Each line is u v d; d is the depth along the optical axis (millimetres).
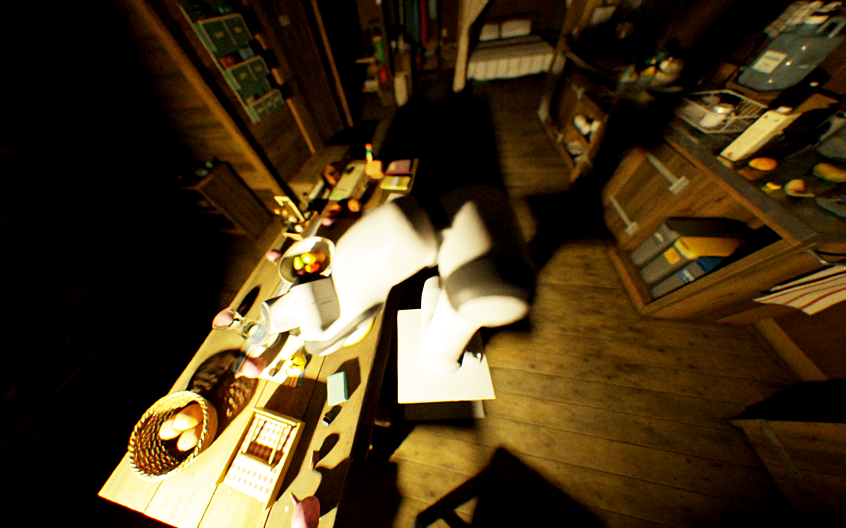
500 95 4223
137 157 2254
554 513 990
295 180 2232
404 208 233
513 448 1138
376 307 335
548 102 3118
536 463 1094
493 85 4625
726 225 1289
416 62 4733
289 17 2266
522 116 3539
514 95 4135
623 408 1182
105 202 2259
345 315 341
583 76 2257
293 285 455
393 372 1437
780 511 919
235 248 2396
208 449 688
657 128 1376
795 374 1178
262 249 2332
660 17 1955
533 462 1098
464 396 711
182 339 1772
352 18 5149
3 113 1813
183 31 1437
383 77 4201
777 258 887
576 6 2987
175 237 2652
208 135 1898
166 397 724
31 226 1865
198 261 2340
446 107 4185
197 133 1898
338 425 684
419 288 1799
